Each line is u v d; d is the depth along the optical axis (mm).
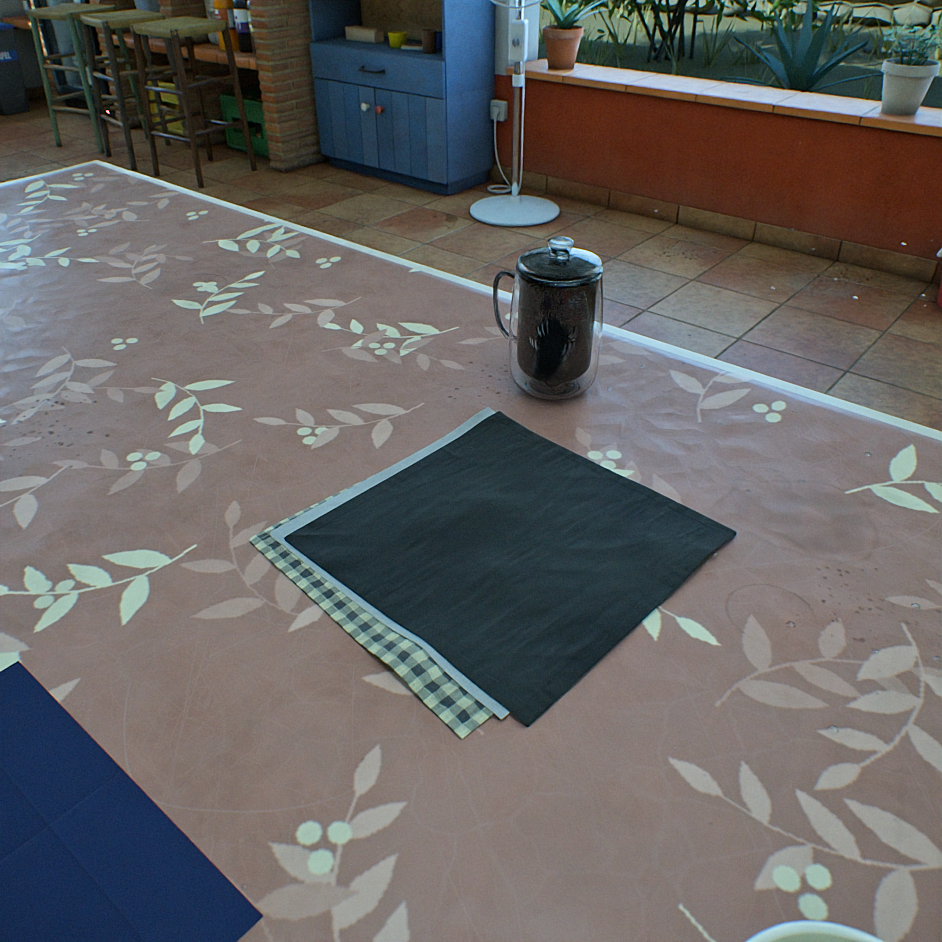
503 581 592
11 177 4099
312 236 1175
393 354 894
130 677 533
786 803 455
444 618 566
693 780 467
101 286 1057
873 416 764
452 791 463
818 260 3076
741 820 447
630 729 496
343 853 435
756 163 3113
